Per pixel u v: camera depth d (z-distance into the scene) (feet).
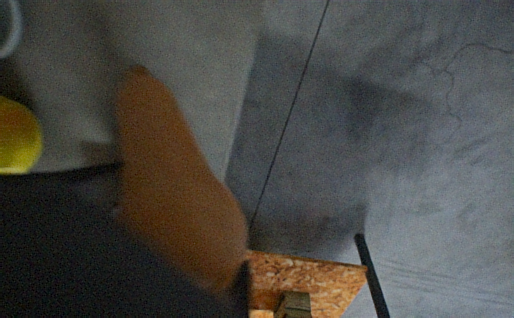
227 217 0.568
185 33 1.020
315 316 6.305
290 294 5.738
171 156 0.571
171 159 0.569
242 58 1.070
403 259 6.519
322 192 5.432
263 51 4.043
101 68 1.080
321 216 5.762
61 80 1.101
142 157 0.567
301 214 5.723
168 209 0.535
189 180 0.564
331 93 4.392
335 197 5.503
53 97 1.136
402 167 5.157
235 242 0.573
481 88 4.391
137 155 0.571
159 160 0.563
